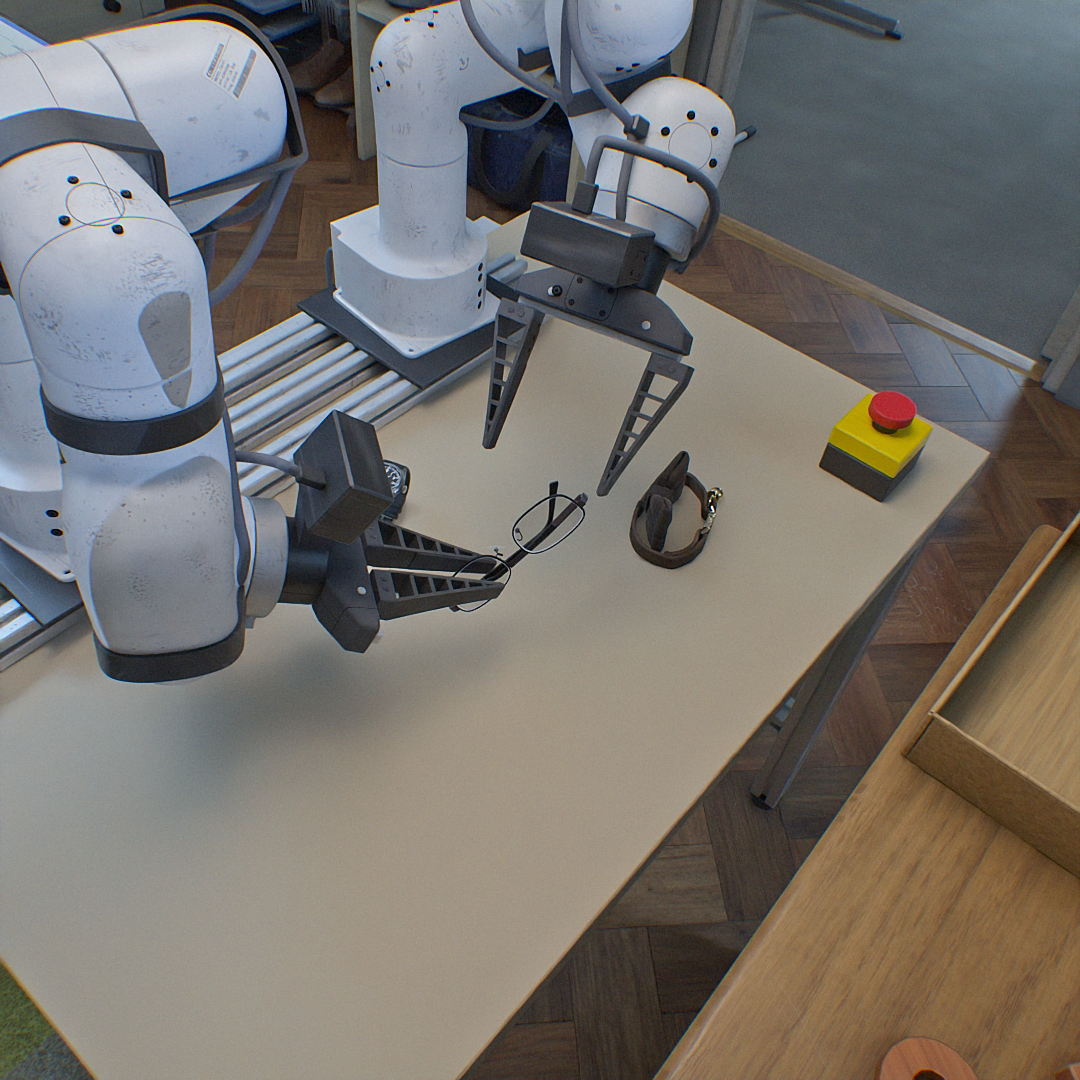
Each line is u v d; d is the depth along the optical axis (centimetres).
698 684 78.8
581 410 99.2
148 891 65.0
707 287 242.8
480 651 79.3
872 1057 47.8
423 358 97.0
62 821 67.7
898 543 90.5
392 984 62.4
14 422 70.1
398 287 93.9
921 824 56.0
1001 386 225.7
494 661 78.8
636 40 62.3
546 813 70.7
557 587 84.2
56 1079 121.1
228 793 69.9
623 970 135.2
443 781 71.7
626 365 104.4
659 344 67.4
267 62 50.0
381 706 75.4
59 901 64.2
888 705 166.6
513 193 249.1
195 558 50.2
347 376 96.9
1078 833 52.8
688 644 81.3
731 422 99.7
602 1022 130.6
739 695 78.4
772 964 50.3
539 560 86.0
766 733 161.3
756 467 95.7
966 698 61.4
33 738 71.5
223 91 47.8
